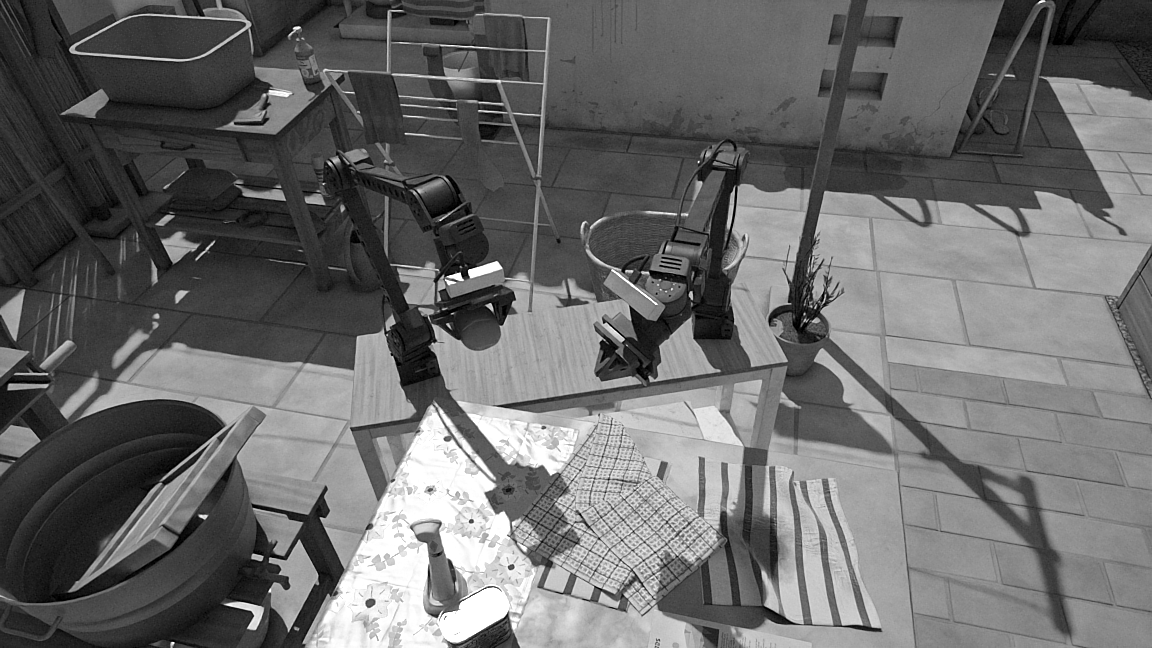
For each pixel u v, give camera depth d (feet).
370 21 16.893
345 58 16.181
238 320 9.757
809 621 3.682
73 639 5.004
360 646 3.678
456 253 3.769
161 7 15.028
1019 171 11.702
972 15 10.654
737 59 11.857
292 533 5.546
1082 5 14.988
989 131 12.684
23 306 10.133
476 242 3.811
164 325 9.722
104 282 10.470
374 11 16.922
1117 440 7.753
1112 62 14.506
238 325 9.662
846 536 4.025
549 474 4.410
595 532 4.064
